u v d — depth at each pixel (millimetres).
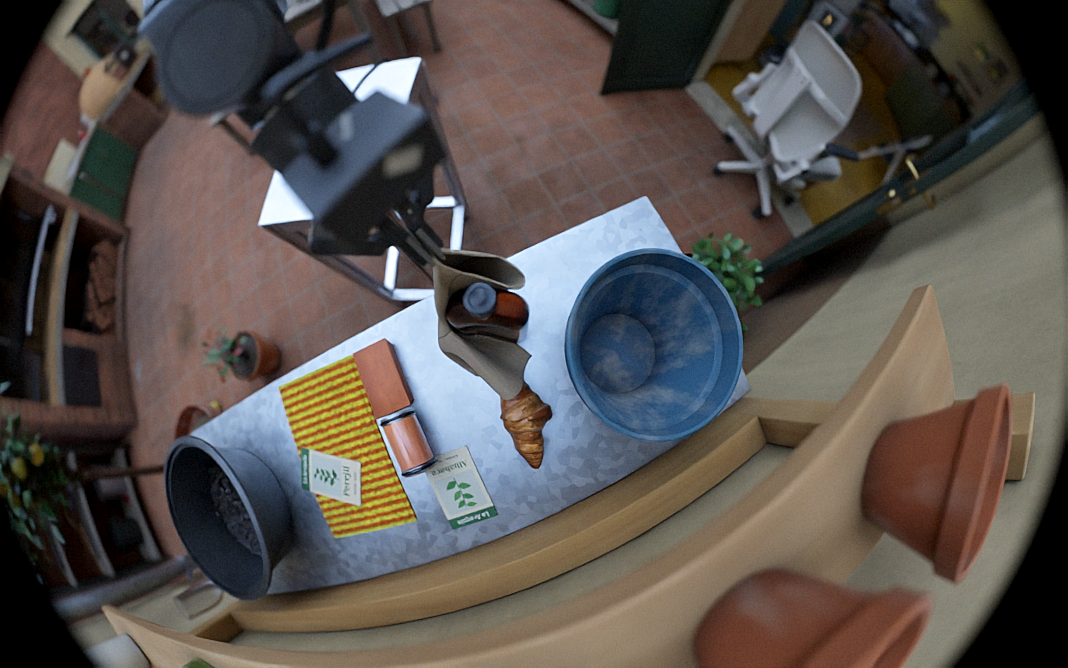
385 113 118
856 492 101
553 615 108
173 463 332
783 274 1404
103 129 1027
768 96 1026
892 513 70
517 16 1785
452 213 1452
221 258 1426
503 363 458
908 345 116
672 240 534
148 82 1525
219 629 237
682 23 1119
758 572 95
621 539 359
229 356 982
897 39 1301
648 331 495
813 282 1055
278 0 202
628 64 1398
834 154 805
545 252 528
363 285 1032
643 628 93
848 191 1539
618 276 372
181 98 64
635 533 360
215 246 1443
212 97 74
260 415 471
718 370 347
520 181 1484
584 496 454
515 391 436
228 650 80
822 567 93
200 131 1675
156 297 1383
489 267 393
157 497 1097
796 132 949
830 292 790
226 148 1602
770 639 52
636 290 421
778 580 81
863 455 105
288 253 1423
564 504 451
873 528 94
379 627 325
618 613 96
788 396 465
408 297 1234
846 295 663
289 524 414
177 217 1502
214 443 454
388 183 127
